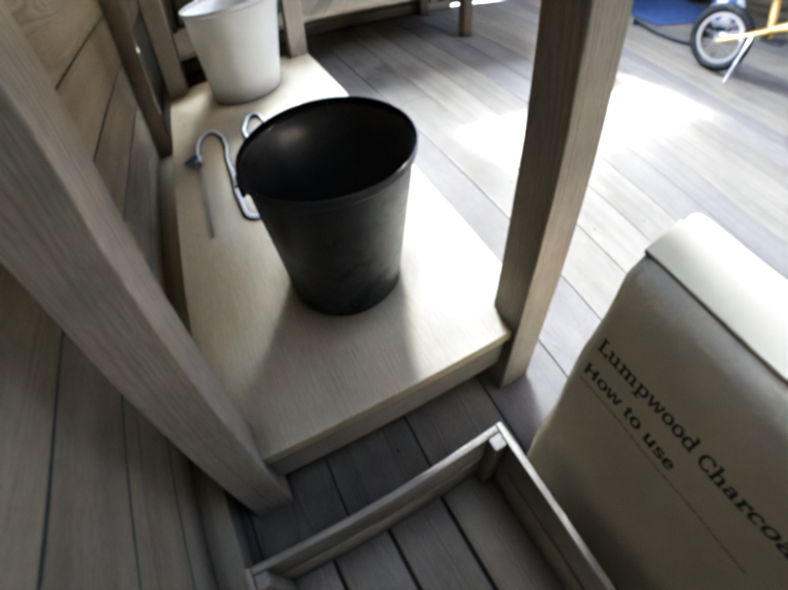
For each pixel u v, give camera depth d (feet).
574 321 2.495
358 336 1.907
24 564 0.665
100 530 0.931
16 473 0.727
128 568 0.977
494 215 3.150
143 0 3.116
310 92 3.603
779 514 0.712
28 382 0.865
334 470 1.992
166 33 3.415
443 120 4.120
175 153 3.101
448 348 1.846
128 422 1.378
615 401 1.128
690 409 0.872
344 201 1.395
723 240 0.966
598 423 1.235
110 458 1.140
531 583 1.572
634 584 1.303
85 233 0.650
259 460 1.501
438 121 4.109
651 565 1.182
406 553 1.700
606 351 1.100
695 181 3.435
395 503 1.524
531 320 1.846
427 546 1.716
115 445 1.208
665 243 0.955
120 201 2.130
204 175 2.841
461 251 2.222
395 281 2.058
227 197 2.642
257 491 1.634
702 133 4.058
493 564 1.643
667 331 0.891
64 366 1.060
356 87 4.738
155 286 0.976
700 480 0.887
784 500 0.694
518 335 1.877
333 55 5.530
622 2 0.907
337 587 1.609
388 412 1.864
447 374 1.909
